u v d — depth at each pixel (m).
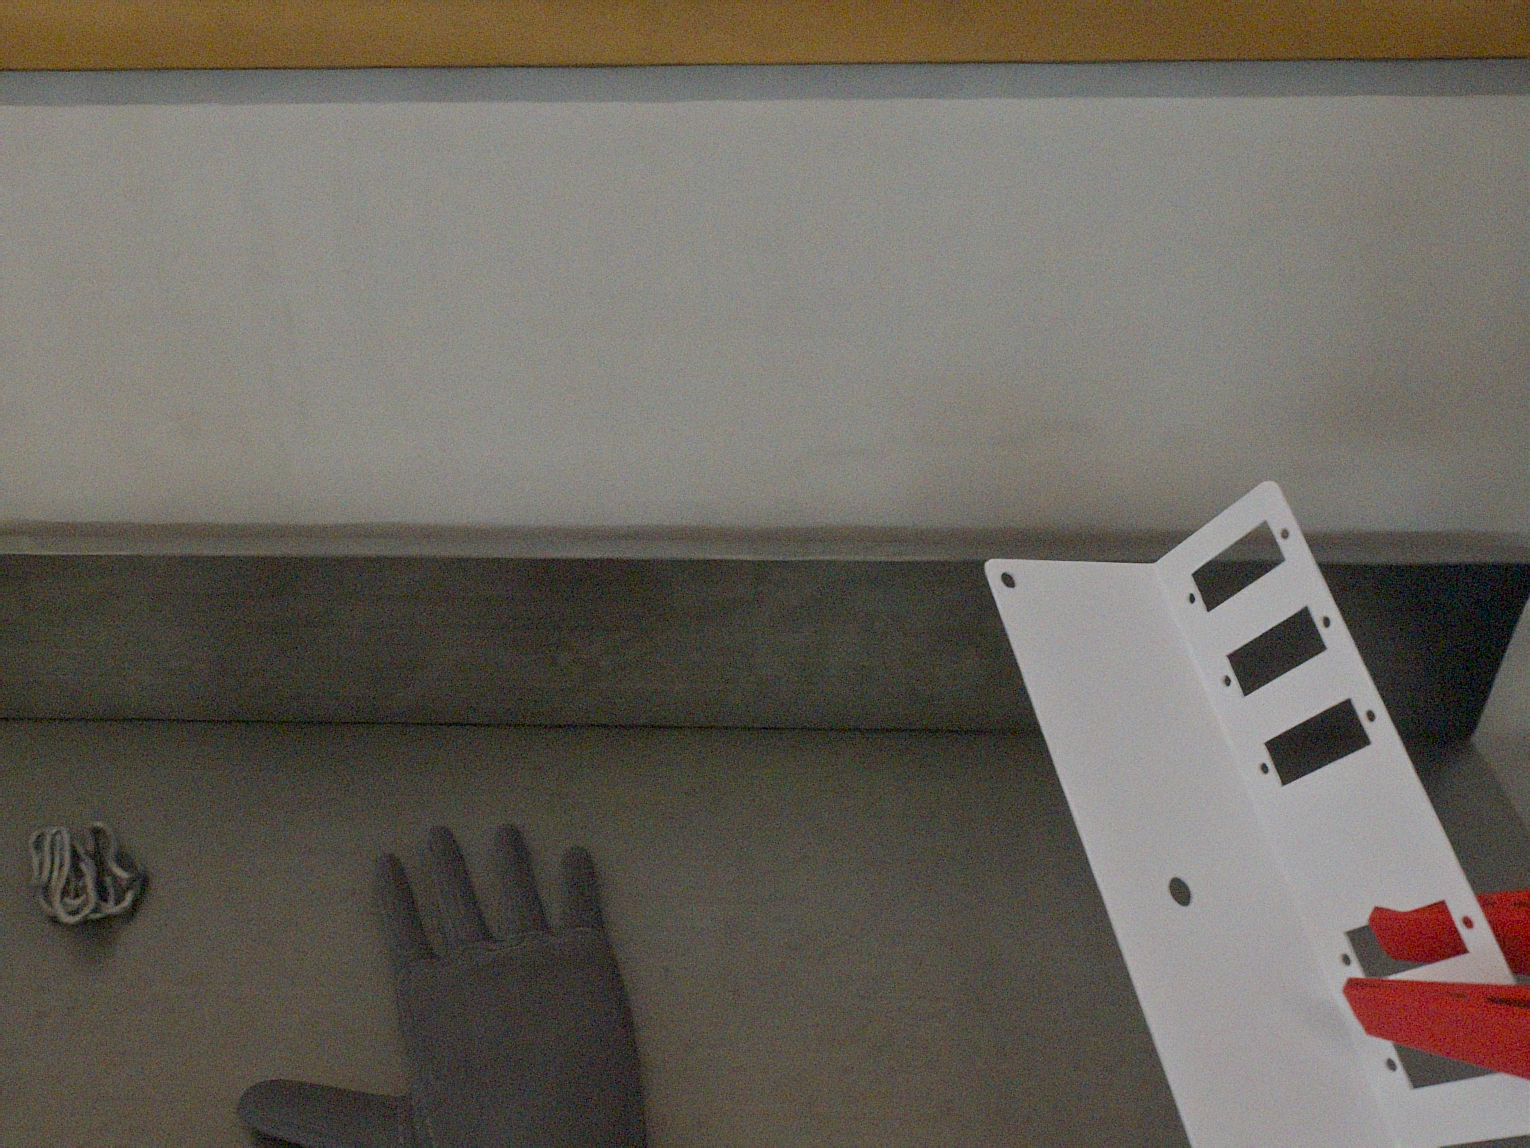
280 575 0.581
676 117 0.492
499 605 0.586
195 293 0.541
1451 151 0.488
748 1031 0.482
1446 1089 0.271
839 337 0.541
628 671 0.605
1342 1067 0.286
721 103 0.489
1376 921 0.283
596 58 0.470
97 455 0.588
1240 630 0.315
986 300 0.529
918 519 0.591
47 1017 0.493
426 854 0.558
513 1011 0.458
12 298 0.546
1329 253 0.513
